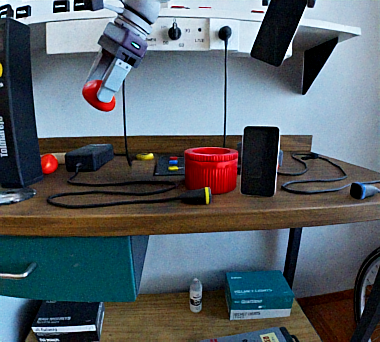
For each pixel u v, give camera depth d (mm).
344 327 1016
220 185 420
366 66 900
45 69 801
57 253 377
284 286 906
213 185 418
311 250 1098
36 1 735
